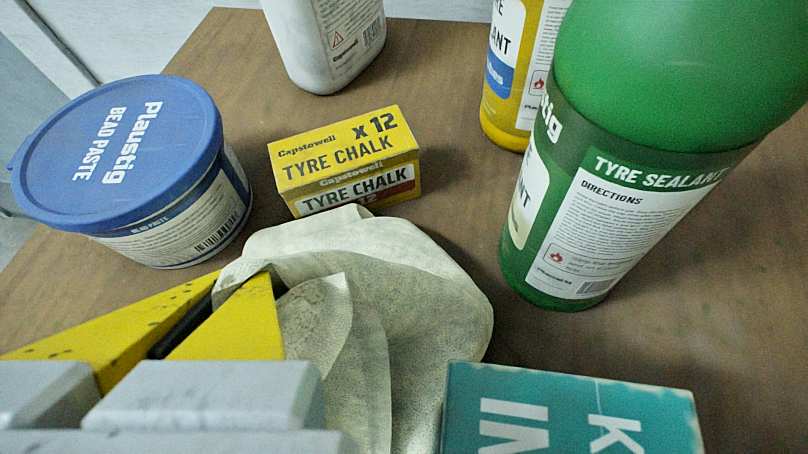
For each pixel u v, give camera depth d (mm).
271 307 75
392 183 248
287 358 98
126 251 226
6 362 52
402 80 335
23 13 535
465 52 348
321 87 318
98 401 54
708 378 200
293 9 262
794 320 212
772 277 225
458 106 314
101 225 190
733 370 202
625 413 85
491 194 268
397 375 180
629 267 172
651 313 219
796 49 84
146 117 224
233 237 261
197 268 254
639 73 94
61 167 208
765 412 191
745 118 93
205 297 83
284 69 353
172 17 505
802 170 261
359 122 241
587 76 105
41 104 750
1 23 564
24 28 559
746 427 188
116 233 204
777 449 183
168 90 235
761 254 233
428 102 319
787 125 281
